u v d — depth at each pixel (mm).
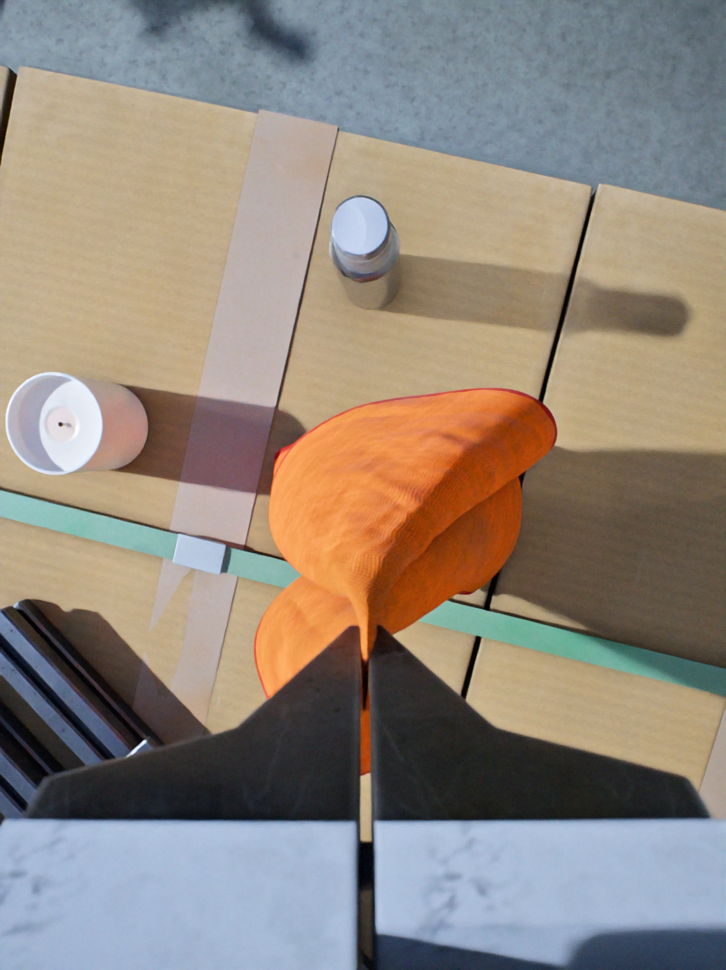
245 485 396
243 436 394
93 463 348
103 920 58
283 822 68
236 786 75
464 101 984
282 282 384
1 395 403
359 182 377
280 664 207
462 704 95
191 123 380
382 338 384
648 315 373
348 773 77
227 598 403
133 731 403
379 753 82
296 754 81
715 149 965
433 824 67
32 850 65
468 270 377
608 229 370
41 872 62
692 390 375
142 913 59
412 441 215
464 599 394
